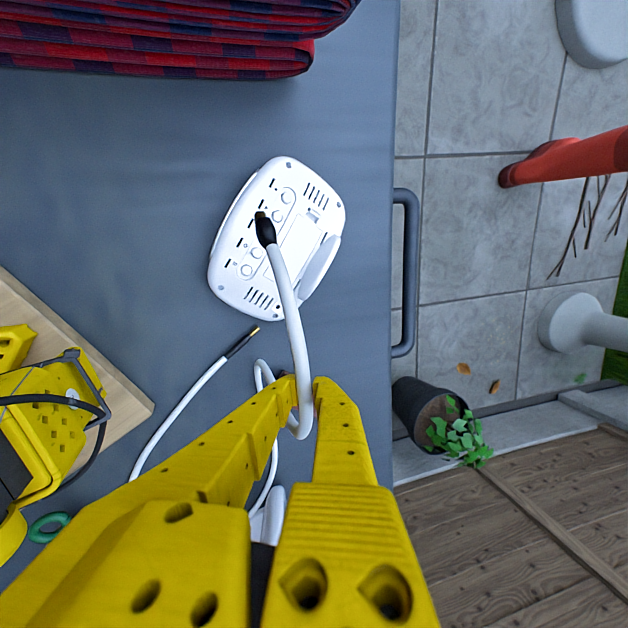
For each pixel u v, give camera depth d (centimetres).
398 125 86.5
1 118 20.3
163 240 24.2
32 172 21.2
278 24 17.6
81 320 23.8
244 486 8.4
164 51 19.1
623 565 75.1
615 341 106.0
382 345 33.0
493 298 111.3
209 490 6.8
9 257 21.8
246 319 27.6
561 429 115.7
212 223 25.0
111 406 24.1
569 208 112.1
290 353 29.7
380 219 29.6
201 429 28.6
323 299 29.6
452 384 114.5
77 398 17.7
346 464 7.2
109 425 24.3
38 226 21.8
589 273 122.4
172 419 26.9
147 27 16.7
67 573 5.2
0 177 20.8
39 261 22.3
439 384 112.6
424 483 95.4
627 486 94.7
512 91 95.2
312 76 25.1
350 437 8.0
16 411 13.3
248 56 20.4
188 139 23.3
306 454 32.9
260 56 20.6
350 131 26.9
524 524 83.5
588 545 79.3
